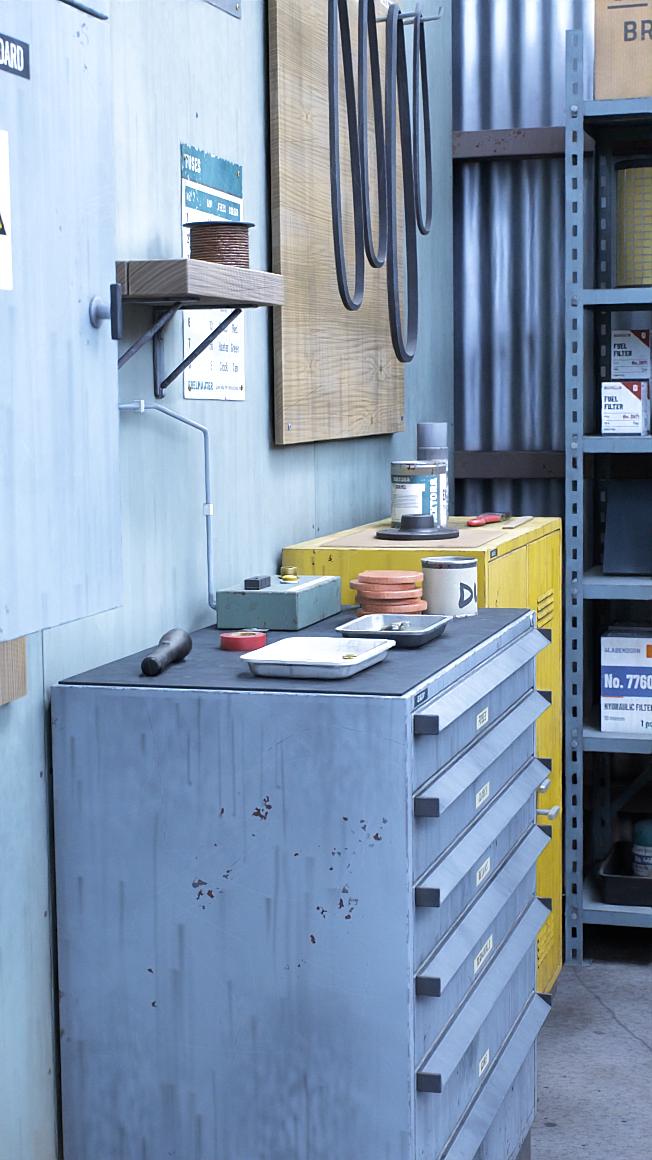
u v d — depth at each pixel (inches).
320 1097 90.18
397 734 87.29
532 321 182.98
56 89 75.22
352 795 88.21
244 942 90.50
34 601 73.99
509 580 132.20
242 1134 91.53
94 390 79.35
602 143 175.18
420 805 88.59
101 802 91.92
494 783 107.63
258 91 123.05
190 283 92.44
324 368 134.73
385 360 151.44
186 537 111.45
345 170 139.23
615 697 164.41
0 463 70.92
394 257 140.35
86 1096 93.74
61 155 75.78
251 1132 91.39
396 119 153.66
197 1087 91.97
